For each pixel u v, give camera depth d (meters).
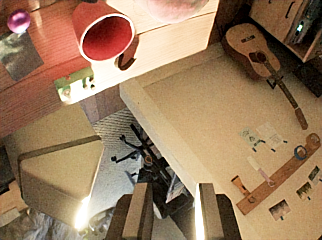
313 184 1.591
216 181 1.533
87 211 3.551
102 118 2.102
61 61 0.532
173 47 0.730
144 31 0.616
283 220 1.439
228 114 1.846
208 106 1.867
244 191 1.463
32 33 0.432
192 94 1.914
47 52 0.490
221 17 1.982
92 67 0.605
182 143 1.654
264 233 1.388
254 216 1.445
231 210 0.098
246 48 1.897
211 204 0.096
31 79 0.513
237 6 1.979
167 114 1.792
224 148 1.687
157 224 4.635
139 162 3.280
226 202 0.103
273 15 1.735
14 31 0.370
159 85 1.931
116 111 2.147
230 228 0.088
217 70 2.086
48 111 0.621
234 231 0.086
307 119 1.907
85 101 1.817
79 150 1.010
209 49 2.193
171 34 0.681
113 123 2.260
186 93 1.914
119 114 2.200
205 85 1.978
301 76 1.948
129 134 2.575
